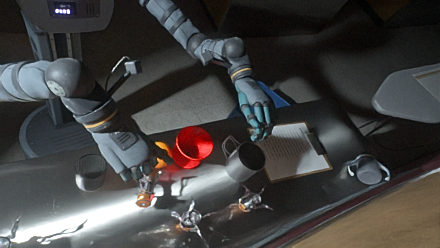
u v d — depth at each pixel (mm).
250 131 1018
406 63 3952
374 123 2976
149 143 500
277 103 2087
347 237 398
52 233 641
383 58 3811
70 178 708
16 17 1822
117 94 1953
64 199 681
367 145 1241
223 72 2512
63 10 753
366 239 345
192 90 2249
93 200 701
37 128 1426
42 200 665
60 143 1424
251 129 1025
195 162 849
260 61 2815
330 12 3228
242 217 829
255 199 788
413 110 1601
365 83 3335
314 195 981
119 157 471
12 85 445
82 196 697
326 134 1180
